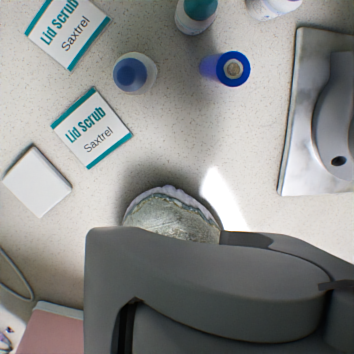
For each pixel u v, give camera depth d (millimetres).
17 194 203
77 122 186
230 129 197
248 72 119
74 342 239
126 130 191
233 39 168
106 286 77
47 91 177
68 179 208
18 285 263
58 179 200
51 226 228
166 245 81
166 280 56
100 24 158
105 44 166
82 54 166
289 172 204
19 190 202
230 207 227
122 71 111
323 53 164
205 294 50
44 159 195
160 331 51
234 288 51
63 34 159
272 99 188
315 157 200
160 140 198
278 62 176
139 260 65
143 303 64
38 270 253
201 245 85
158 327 52
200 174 212
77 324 260
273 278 58
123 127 190
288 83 183
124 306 64
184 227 181
